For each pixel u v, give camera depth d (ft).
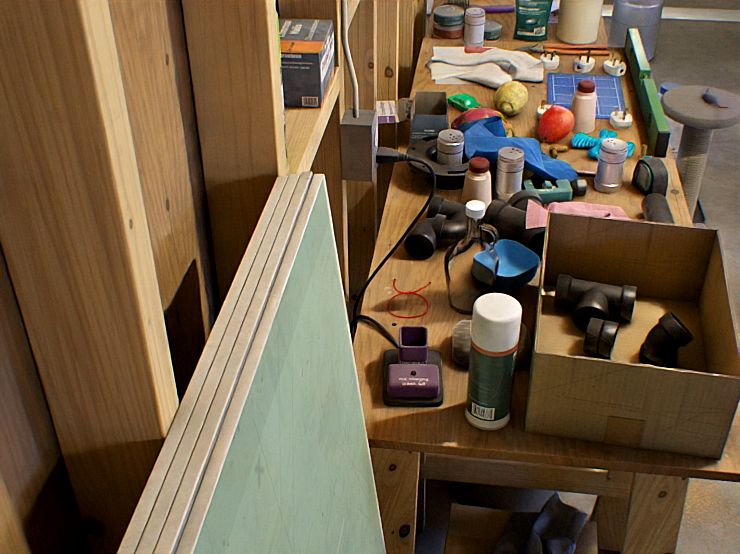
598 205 5.840
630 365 3.954
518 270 5.319
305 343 2.987
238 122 3.231
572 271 5.127
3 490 2.074
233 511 2.253
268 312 2.656
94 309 2.043
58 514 2.371
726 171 11.270
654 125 6.489
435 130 6.426
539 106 6.912
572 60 7.804
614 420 4.146
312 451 3.059
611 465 4.178
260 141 3.264
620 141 5.945
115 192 1.851
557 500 6.251
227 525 2.207
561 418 4.211
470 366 4.190
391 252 5.072
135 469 2.349
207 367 2.462
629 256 4.997
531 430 4.293
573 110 6.678
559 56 7.874
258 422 2.467
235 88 3.154
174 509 2.068
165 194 3.000
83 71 1.698
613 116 6.789
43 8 1.634
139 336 2.073
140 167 2.762
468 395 4.293
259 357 2.495
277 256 2.864
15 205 1.901
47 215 1.906
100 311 2.044
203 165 3.356
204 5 2.993
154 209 2.908
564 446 4.237
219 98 3.185
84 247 1.943
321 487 3.179
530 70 7.609
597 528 6.533
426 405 4.437
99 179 1.835
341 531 3.494
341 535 3.493
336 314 3.463
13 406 2.091
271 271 2.800
